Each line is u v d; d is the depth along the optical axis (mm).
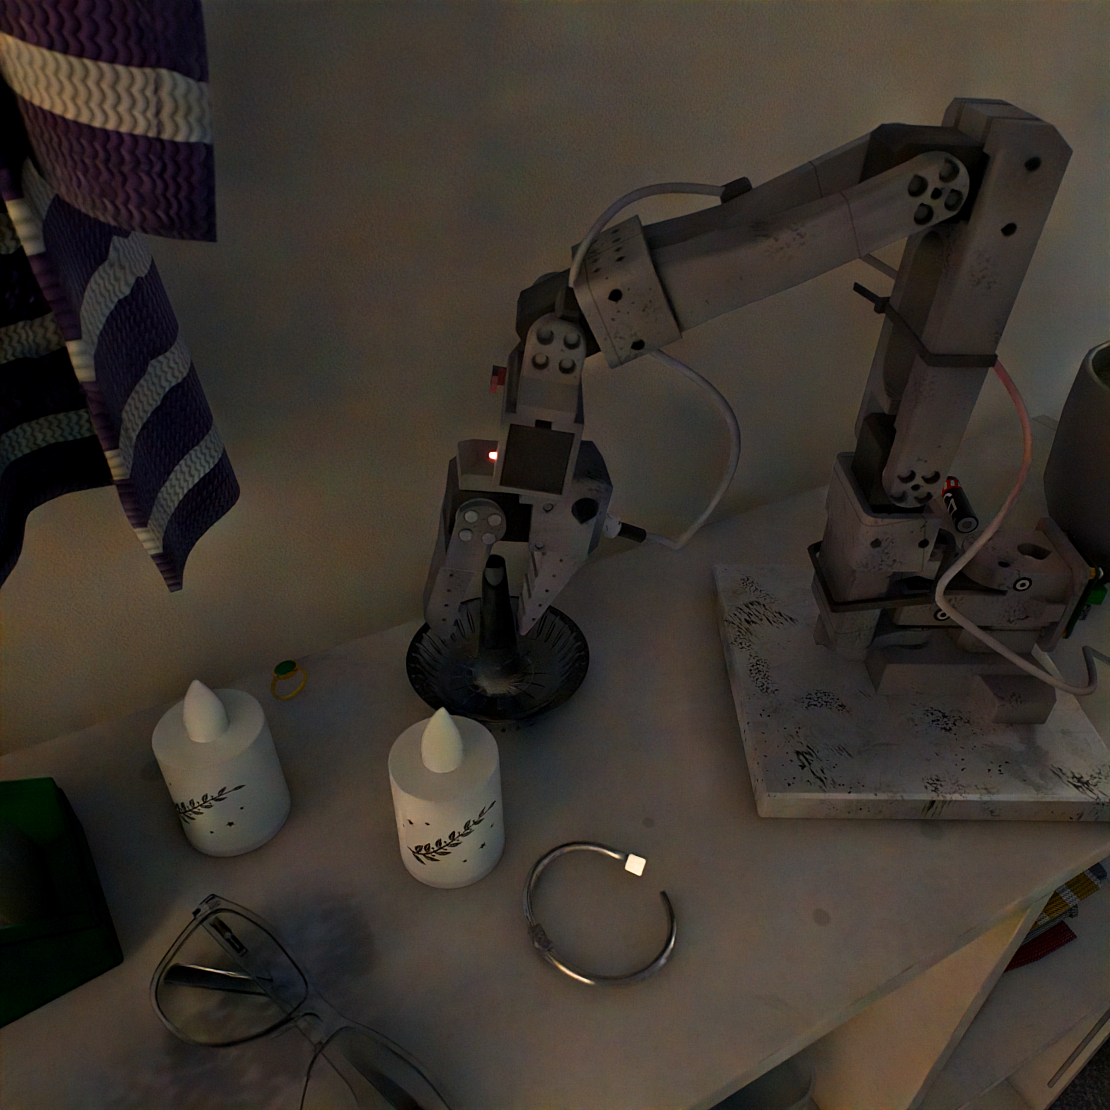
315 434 428
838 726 421
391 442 451
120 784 412
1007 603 407
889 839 393
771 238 295
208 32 320
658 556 554
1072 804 392
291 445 425
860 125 483
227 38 324
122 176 212
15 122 236
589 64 393
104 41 195
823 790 391
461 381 451
